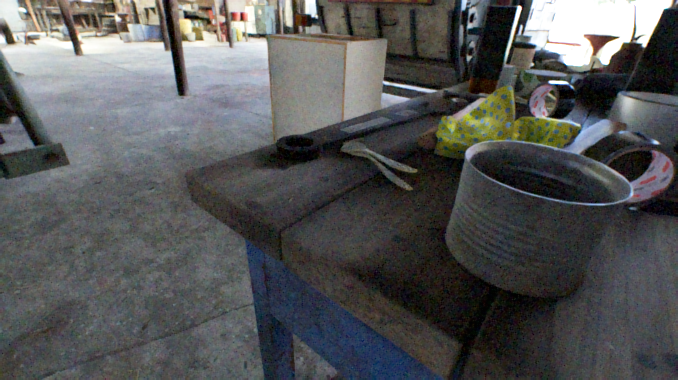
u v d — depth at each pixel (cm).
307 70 203.6
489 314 20.0
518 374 16.7
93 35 1074.7
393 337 21.8
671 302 21.5
